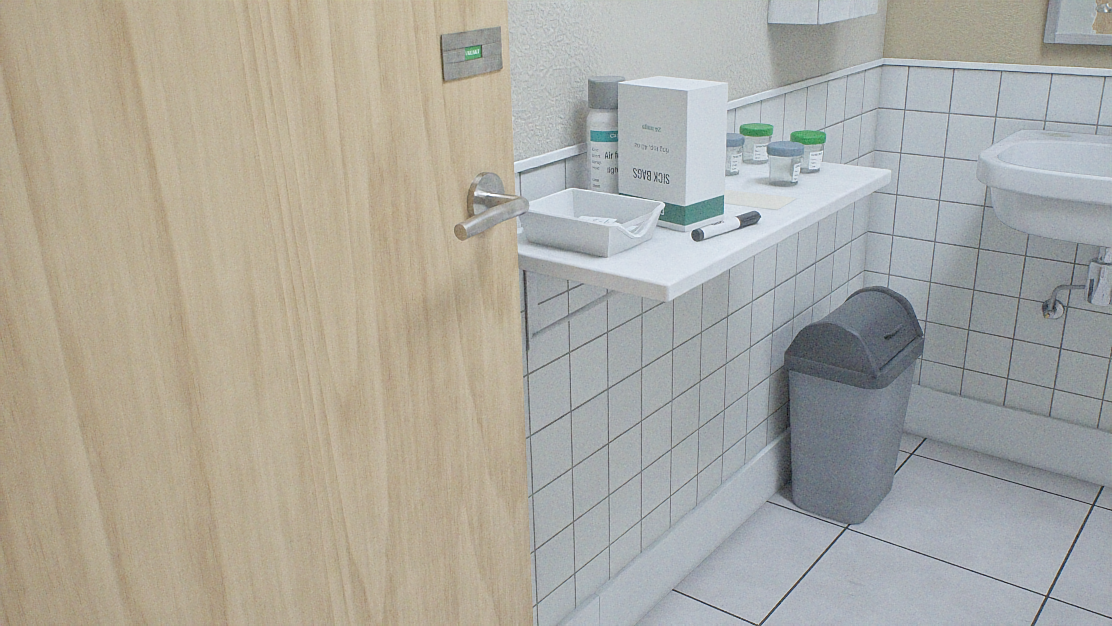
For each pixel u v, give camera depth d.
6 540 0.738
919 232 2.533
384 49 0.993
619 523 1.878
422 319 1.117
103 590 0.818
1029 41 2.249
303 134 0.920
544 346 1.575
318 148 0.939
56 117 0.717
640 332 1.800
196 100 0.815
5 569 0.741
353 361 1.031
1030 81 2.271
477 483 1.269
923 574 2.108
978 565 2.132
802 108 2.154
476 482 1.267
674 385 1.942
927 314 2.584
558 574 1.742
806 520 2.313
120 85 0.755
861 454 2.208
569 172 1.537
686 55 1.740
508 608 1.390
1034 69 2.253
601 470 1.788
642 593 1.980
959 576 2.098
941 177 2.459
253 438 0.930
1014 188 1.944
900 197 2.537
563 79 1.481
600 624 1.870
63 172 0.728
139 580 0.847
